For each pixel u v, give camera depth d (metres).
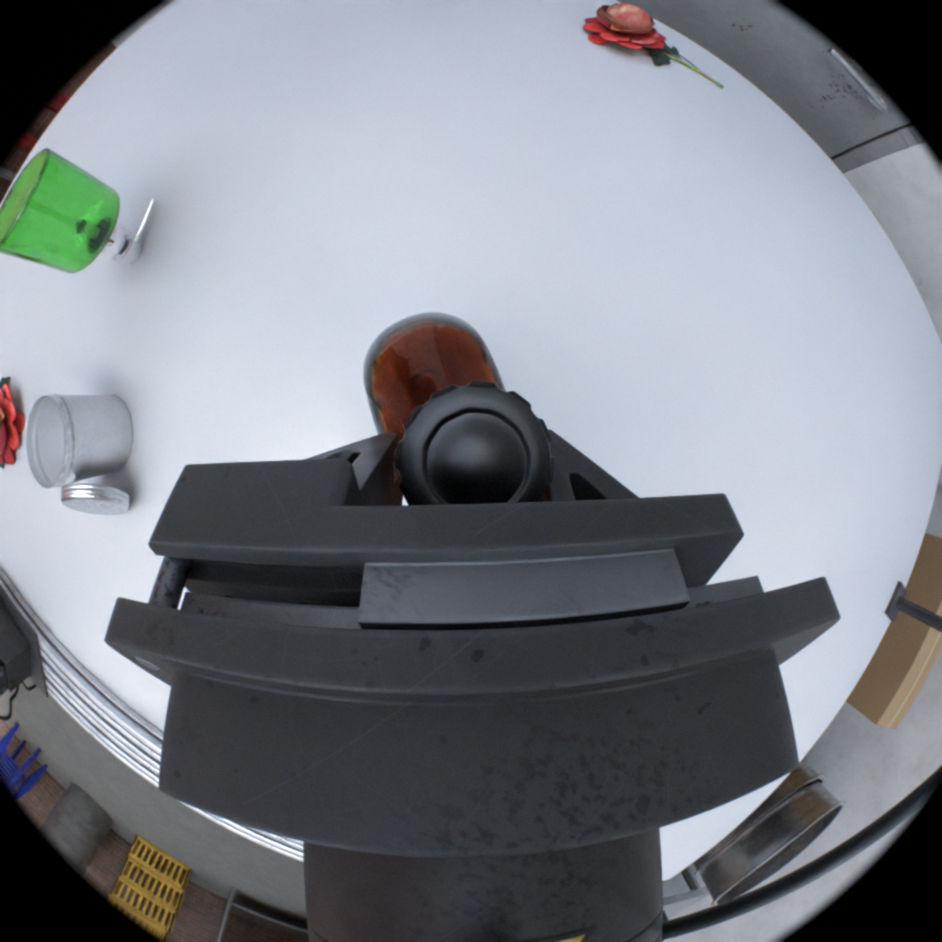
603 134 0.264
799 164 0.277
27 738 1.135
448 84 0.247
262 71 0.221
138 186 0.229
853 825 0.391
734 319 0.297
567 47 0.243
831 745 0.750
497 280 0.279
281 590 0.056
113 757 1.191
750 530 0.326
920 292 0.371
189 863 1.376
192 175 0.237
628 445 0.304
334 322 0.274
